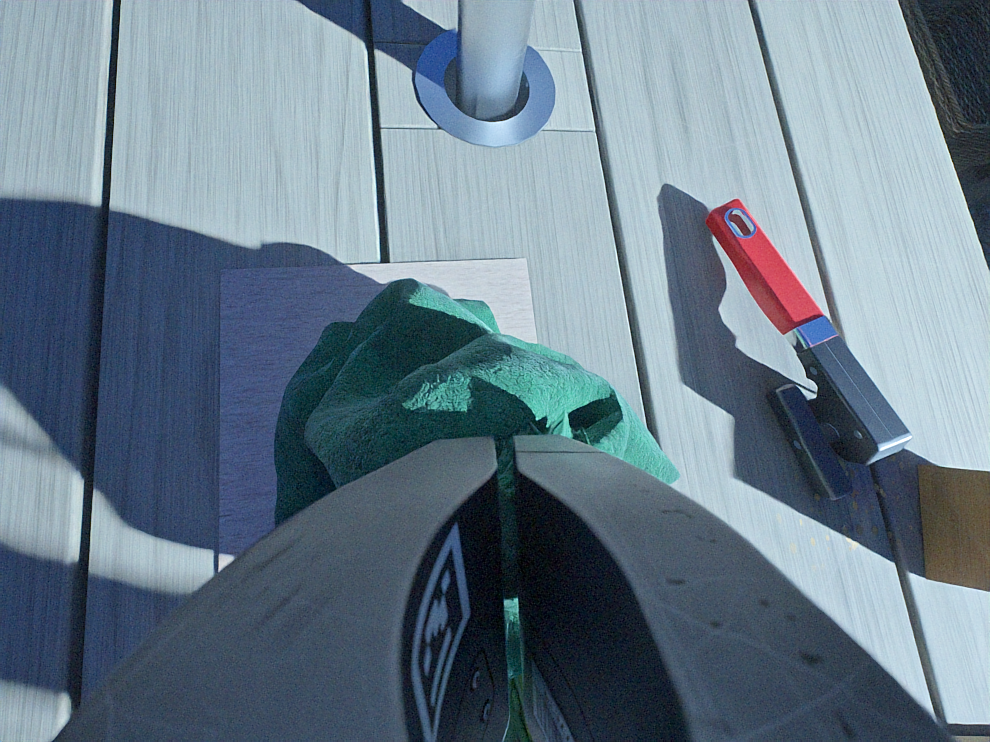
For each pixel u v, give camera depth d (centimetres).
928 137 29.1
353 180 22.1
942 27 121.3
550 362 12.5
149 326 19.3
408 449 10.7
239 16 23.0
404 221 22.0
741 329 23.9
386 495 5.7
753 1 29.3
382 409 11.0
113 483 17.9
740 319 24.0
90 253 19.6
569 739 6.4
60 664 16.4
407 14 24.6
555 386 11.8
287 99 22.4
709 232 24.8
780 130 27.2
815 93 28.3
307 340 20.0
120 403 18.5
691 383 22.8
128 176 20.4
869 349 25.0
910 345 25.5
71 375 18.4
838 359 20.4
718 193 25.5
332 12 23.9
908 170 28.2
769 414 23.1
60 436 17.9
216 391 19.2
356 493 5.8
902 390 24.8
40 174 19.8
